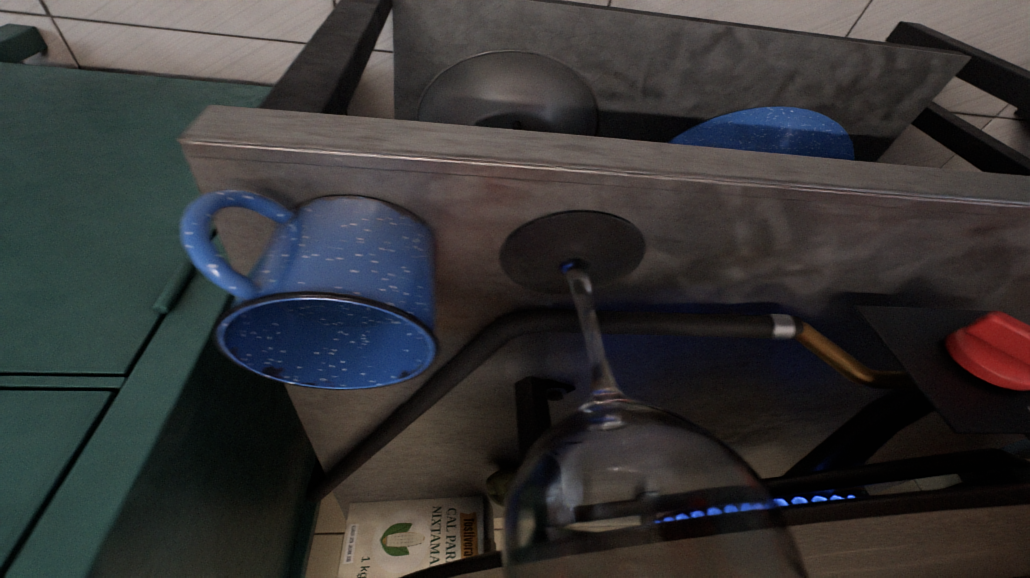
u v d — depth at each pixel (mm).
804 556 284
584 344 335
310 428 425
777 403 437
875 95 650
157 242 385
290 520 624
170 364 308
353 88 356
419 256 212
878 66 617
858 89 642
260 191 215
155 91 567
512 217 236
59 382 289
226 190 185
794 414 461
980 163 645
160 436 275
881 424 303
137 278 355
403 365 223
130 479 255
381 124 218
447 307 292
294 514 642
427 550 572
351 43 358
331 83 302
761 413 454
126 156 462
